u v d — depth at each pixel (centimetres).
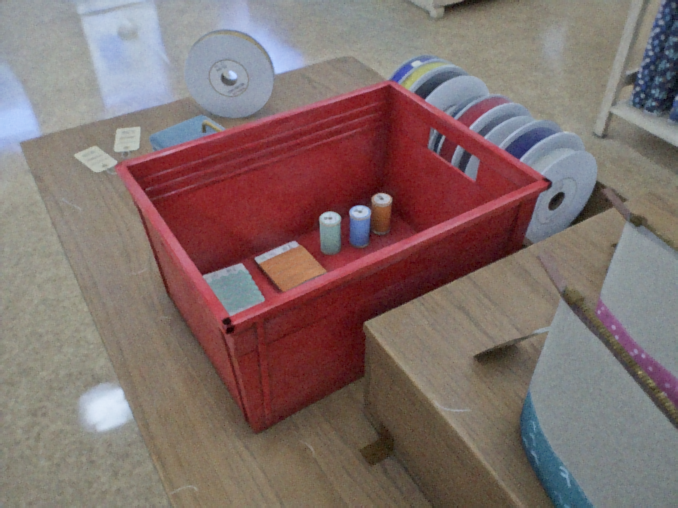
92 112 287.5
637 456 40.1
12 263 209.9
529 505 48.3
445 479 59.1
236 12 379.7
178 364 78.6
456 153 92.4
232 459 68.6
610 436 42.0
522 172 73.8
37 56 334.0
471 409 54.9
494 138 90.8
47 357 179.4
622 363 41.6
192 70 118.6
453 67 102.1
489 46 339.5
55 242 217.9
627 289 55.8
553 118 280.4
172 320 84.2
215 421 72.3
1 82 311.1
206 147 79.5
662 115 251.5
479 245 72.6
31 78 314.2
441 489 60.8
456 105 95.5
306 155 88.9
